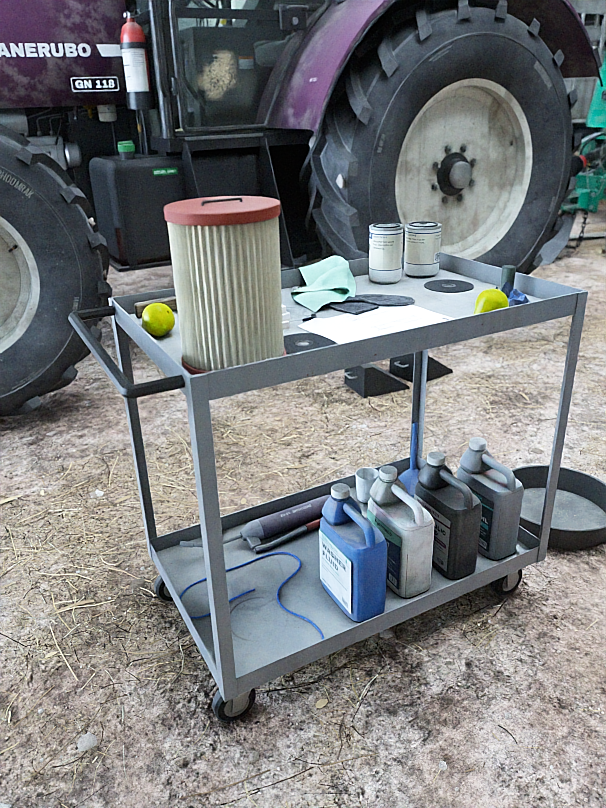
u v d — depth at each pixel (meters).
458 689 1.509
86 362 3.527
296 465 2.449
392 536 1.557
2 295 2.642
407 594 1.588
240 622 1.544
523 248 3.683
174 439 2.682
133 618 1.751
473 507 1.583
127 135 3.402
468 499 1.569
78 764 1.366
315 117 2.856
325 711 1.466
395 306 1.510
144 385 1.043
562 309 1.405
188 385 1.052
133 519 2.171
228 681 1.327
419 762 1.347
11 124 3.005
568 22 3.389
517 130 3.499
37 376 2.698
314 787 1.305
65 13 2.878
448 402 2.919
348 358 1.179
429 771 1.328
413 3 3.527
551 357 3.382
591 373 3.174
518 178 3.625
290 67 3.150
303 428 2.736
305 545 1.804
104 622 1.741
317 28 3.113
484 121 3.442
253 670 1.355
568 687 1.505
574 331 1.446
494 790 1.287
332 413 2.858
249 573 1.704
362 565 1.455
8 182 2.395
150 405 2.994
